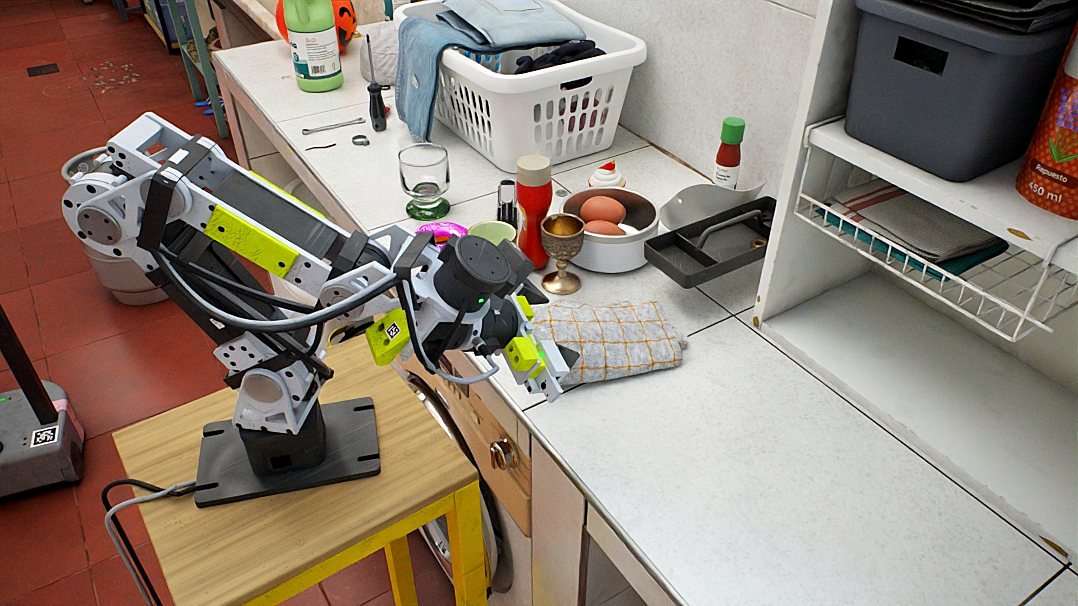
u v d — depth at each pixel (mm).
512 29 1501
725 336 1159
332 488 923
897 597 823
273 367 834
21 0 5376
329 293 749
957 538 883
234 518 888
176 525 880
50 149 3629
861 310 1183
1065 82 775
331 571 882
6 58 4523
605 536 916
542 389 851
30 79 4282
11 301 2721
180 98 4105
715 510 909
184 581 824
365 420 997
